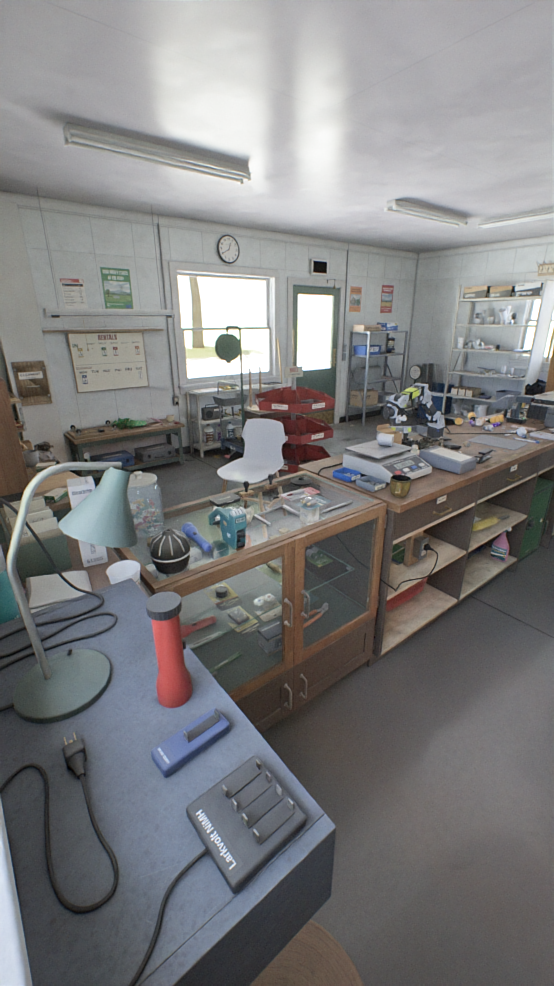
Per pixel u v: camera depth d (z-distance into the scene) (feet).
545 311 18.563
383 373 24.614
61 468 2.036
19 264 12.432
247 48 5.738
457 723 6.054
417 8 5.002
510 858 4.539
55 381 14.341
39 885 1.549
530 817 4.912
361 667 7.028
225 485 11.312
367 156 9.556
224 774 1.926
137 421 15.500
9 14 5.094
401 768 5.449
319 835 1.698
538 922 4.057
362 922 4.059
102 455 15.555
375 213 14.719
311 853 1.656
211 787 1.873
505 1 4.893
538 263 19.168
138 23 5.251
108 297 14.600
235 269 17.106
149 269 15.160
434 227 16.982
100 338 14.770
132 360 15.648
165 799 1.826
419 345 24.750
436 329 23.705
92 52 5.821
